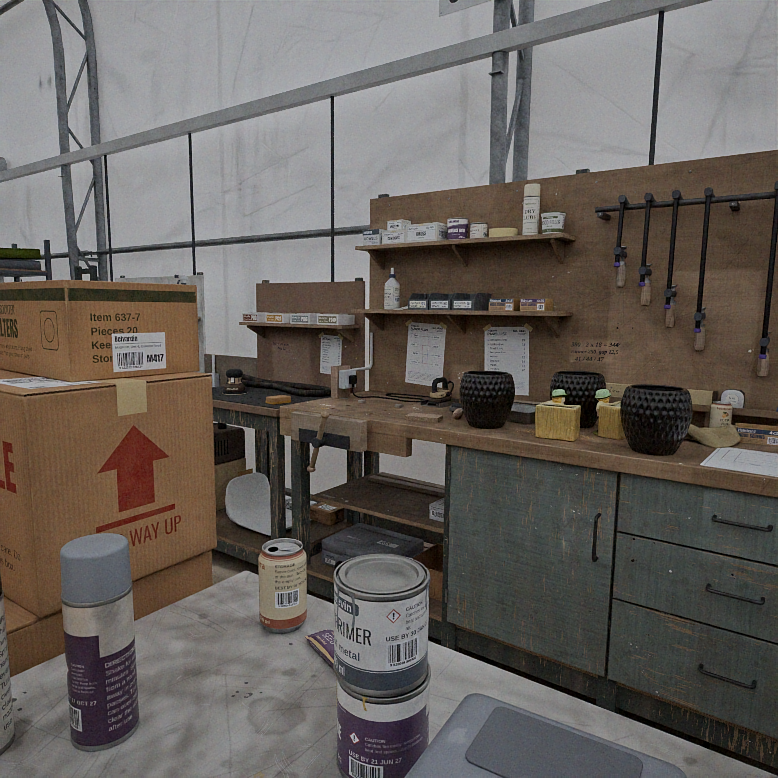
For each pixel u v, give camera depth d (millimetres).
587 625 1883
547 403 2016
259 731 624
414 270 2832
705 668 1694
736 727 1685
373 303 2993
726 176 2057
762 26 2266
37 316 925
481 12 2902
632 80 2546
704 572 1668
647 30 2493
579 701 677
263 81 3789
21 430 776
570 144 2728
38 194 5606
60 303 871
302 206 3709
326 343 3206
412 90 3173
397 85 3222
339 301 3123
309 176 3650
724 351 2117
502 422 2123
